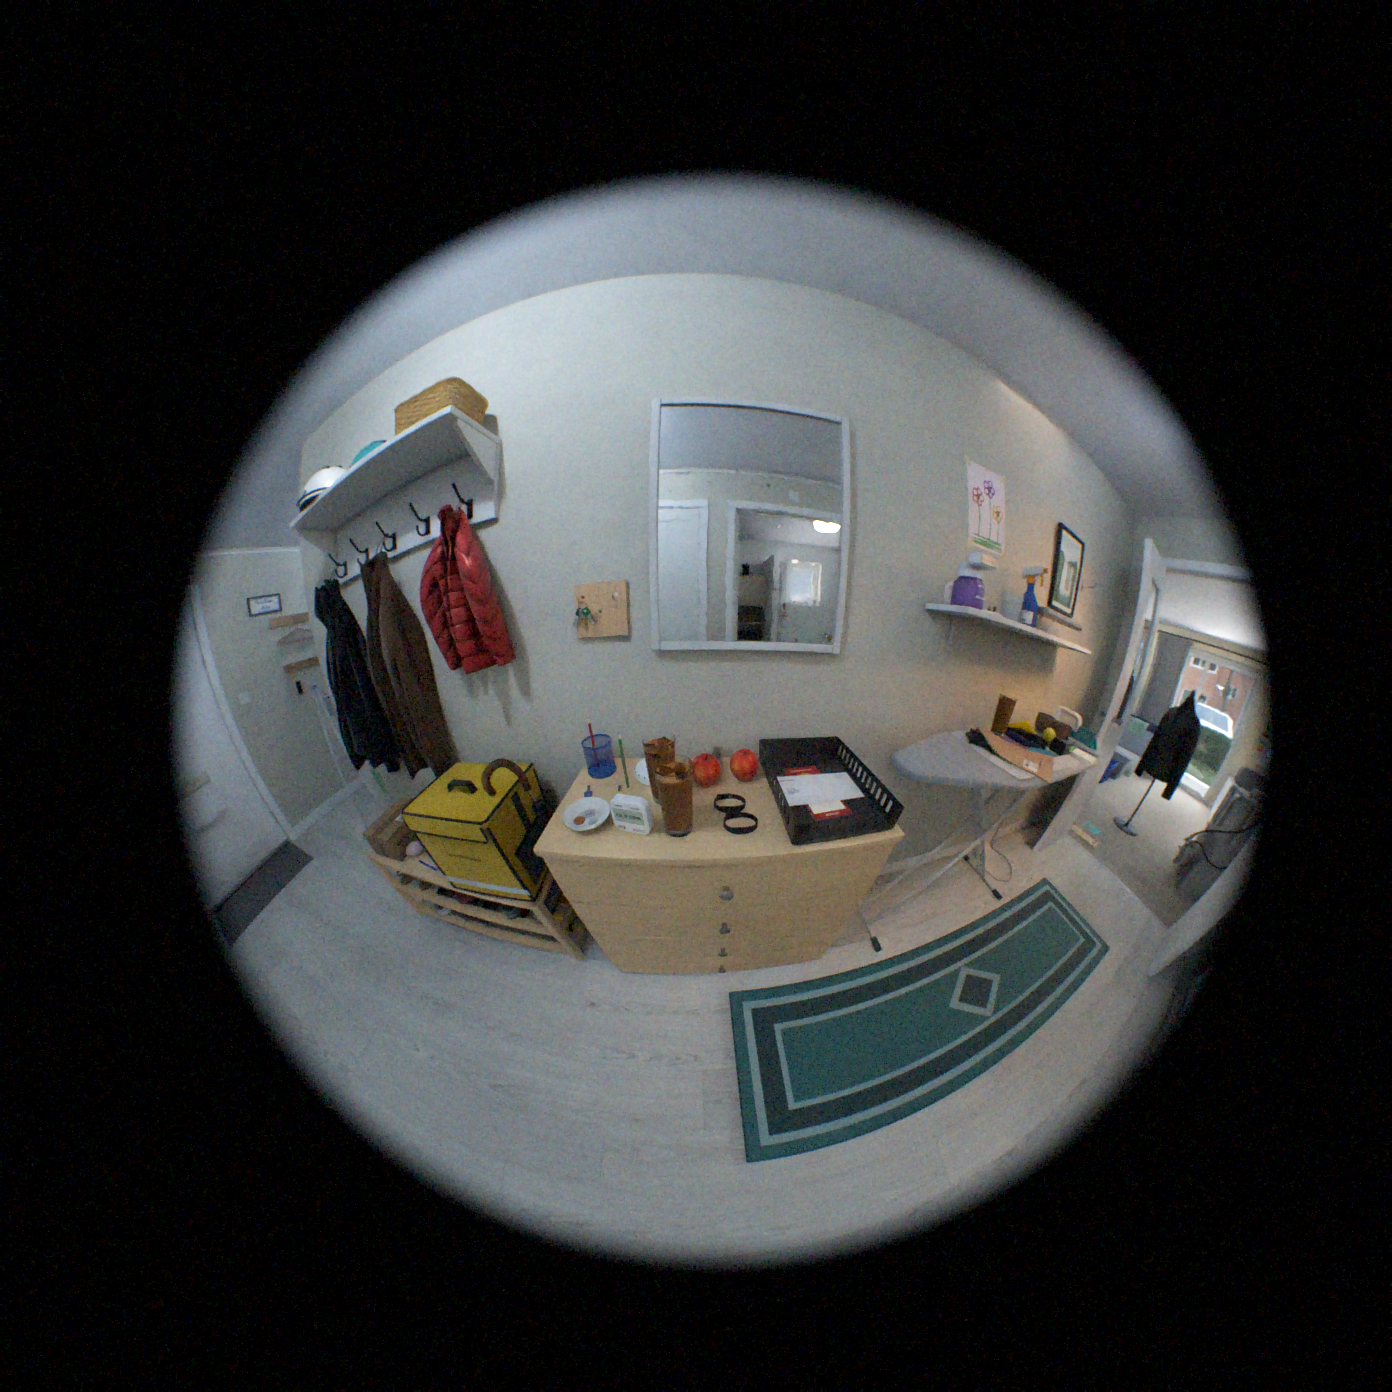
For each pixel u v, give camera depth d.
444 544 0.411
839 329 0.301
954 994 0.567
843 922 0.662
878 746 0.852
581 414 0.406
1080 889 0.711
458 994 0.512
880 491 0.530
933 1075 0.335
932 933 0.839
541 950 0.794
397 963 0.489
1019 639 0.714
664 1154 0.225
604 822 0.541
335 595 0.379
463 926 0.731
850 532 0.580
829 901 0.590
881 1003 0.624
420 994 0.437
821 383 0.396
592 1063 0.454
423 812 0.474
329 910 0.472
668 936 0.617
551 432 0.415
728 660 0.706
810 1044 0.538
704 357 0.360
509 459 0.427
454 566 0.453
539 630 0.631
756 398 0.422
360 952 0.424
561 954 0.800
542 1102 0.293
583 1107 0.316
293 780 0.717
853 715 0.796
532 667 0.669
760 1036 0.581
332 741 1.129
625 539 0.563
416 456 0.289
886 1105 0.299
